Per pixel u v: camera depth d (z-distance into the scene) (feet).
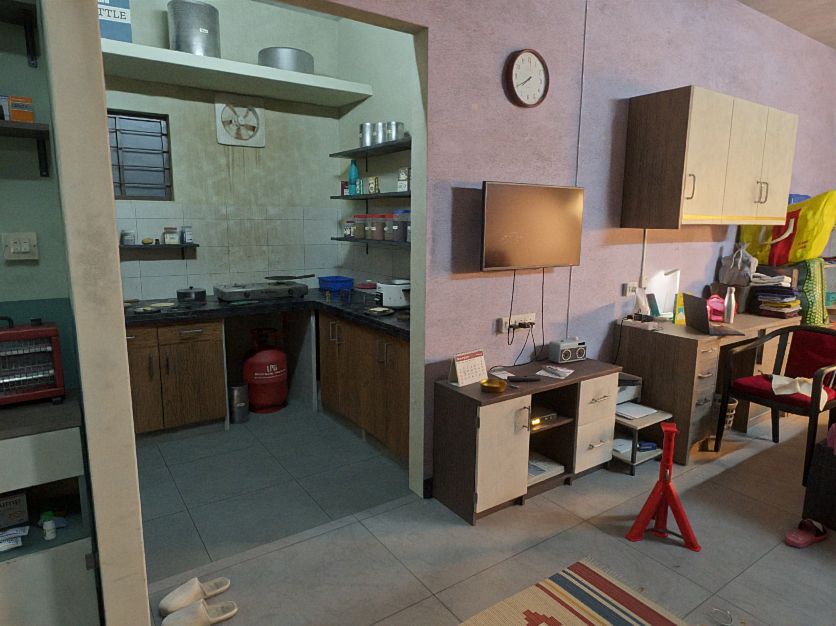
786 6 12.433
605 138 10.214
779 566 7.204
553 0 8.936
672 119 9.751
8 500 5.225
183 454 10.418
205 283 12.745
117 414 4.802
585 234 10.285
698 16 11.381
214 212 12.629
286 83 11.559
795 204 12.612
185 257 12.406
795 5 12.371
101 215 4.510
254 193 13.100
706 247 12.957
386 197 11.826
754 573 7.055
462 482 8.187
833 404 9.769
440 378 8.714
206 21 10.640
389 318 10.087
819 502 8.149
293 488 9.151
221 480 9.403
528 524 8.139
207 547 7.491
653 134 10.079
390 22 7.469
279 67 11.552
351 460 10.234
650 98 10.066
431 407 8.694
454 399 8.170
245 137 12.835
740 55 12.577
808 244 12.438
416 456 8.917
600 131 10.101
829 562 7.300
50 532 5.036
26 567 4.799
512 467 8.300
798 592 6.700
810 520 7.838
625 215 10.719
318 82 11.779
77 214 4.412
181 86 11.846
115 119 11.543
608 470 9.931
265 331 13.768
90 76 4.328
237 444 10.903
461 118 8.200
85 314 4.548
